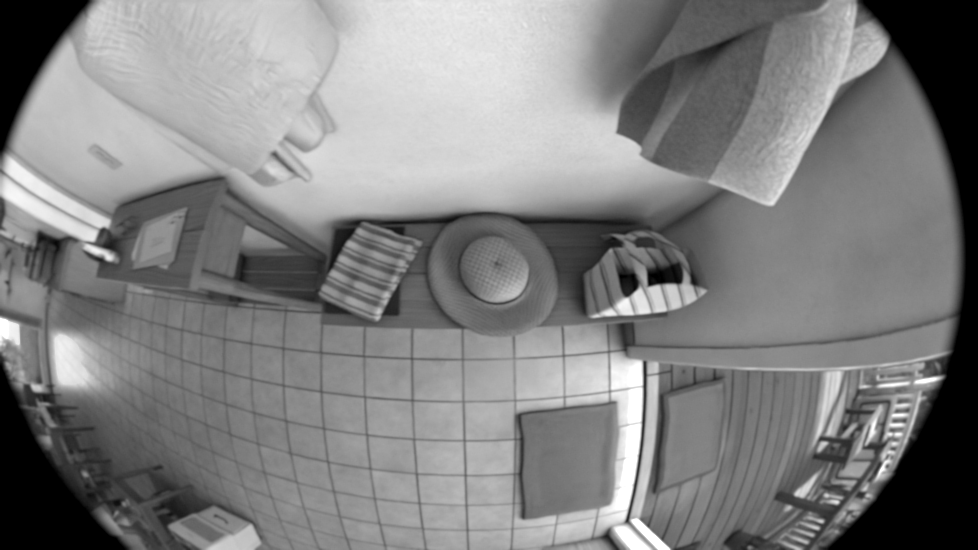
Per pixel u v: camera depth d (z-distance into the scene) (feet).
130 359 3.115
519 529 2.590
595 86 1.060
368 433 3.163
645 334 3.195
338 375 3.434
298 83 0.703
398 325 2.275
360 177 1.863
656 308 1.951
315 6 0.504
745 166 0.615
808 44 0.173
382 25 0.734
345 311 2.292
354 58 0.882
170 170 1.341
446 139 1.503
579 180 1.946
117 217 1.468
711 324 2.055
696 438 2.986
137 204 1.503
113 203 1.488
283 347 3.534
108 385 2.698
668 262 2.027
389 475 2.939
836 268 0.828
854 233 0.675
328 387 3.369
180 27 0.257
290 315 3.696
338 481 2.840
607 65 0.922
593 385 3.419
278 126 0.806
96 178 1.000
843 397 2.660
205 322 3.580
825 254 0.921
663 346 2.780
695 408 3.178
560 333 3.671
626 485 2.814
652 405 3.276
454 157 1.685
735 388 3.257
